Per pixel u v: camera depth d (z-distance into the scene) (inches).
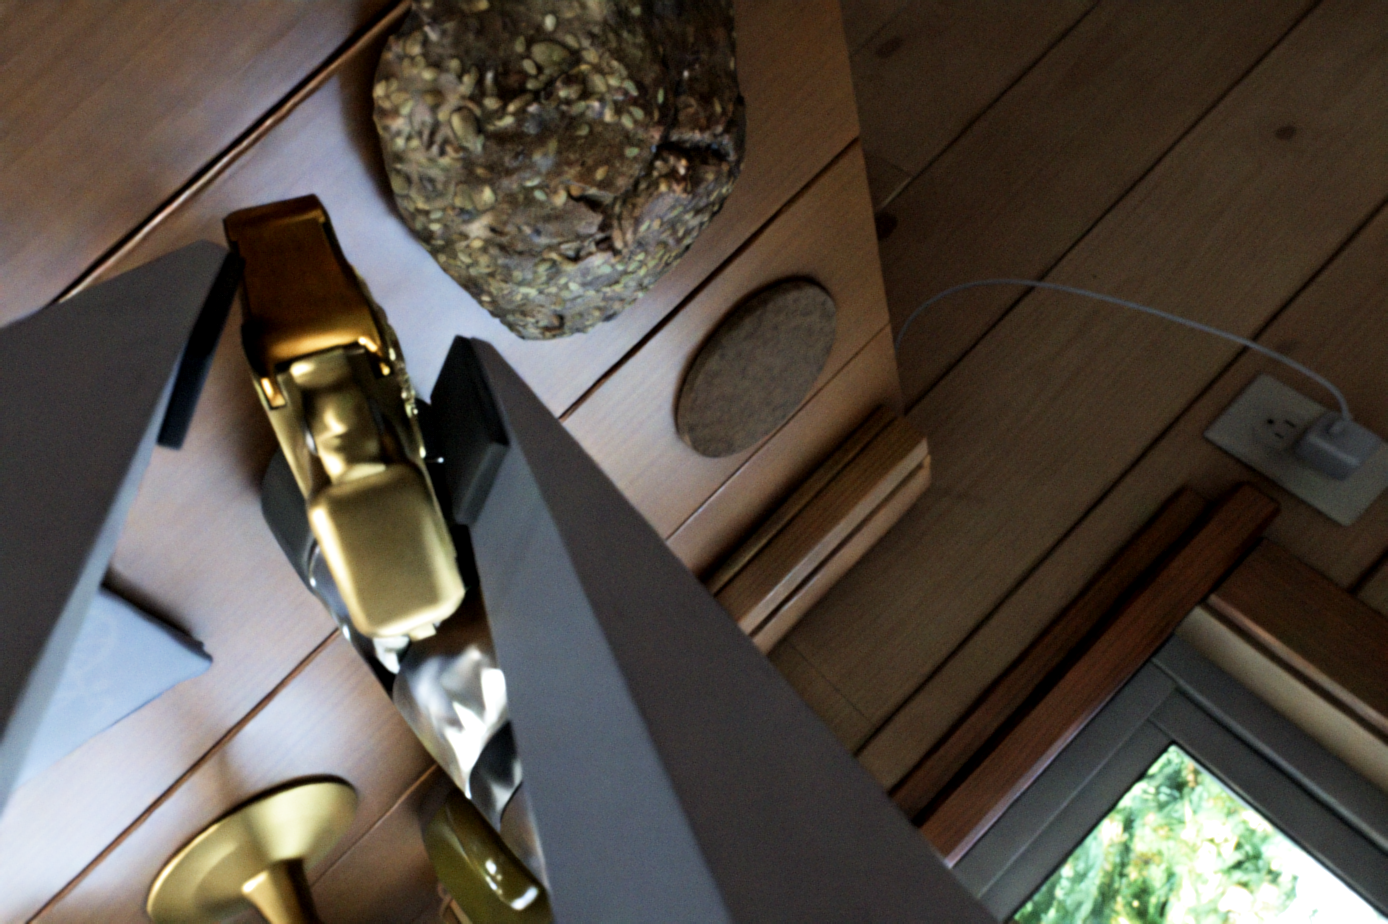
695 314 14.01
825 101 12.86
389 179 9.03
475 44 8.01
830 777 2.09
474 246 8.98
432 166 8.30
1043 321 29.88
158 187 7.61
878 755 25.87
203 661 10.84
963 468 28.62
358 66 8.11
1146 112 32.02
